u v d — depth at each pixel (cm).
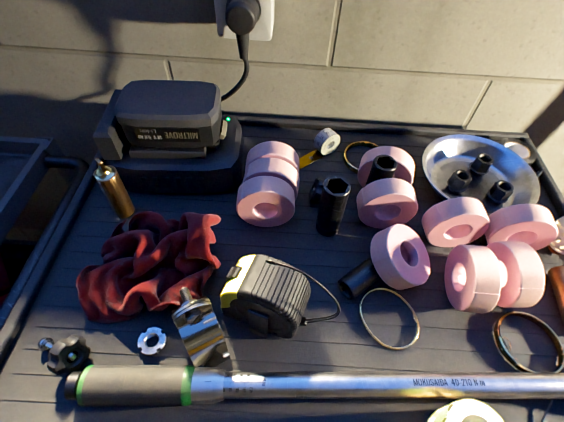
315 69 54.4
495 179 49.7
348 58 52.8
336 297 39.0
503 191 44.8
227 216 45.2
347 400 32.8
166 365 31.8
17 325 35.0
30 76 57.6
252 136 54.7
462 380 31.8
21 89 59.7
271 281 31.2
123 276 38.0
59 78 57.7
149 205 45.7
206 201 46.5
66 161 59.1
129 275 37.9
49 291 38.1
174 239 37.8
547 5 46.1
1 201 52.3
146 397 29.8
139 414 31.5
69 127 65.7
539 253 43.7
